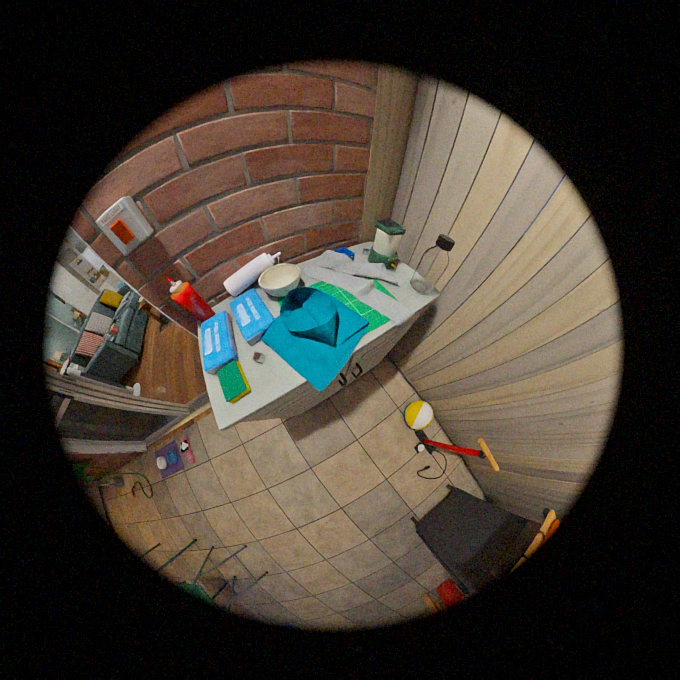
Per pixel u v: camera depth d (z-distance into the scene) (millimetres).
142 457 652
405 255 562
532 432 271
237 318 329
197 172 119
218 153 111
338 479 809
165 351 1221
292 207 311
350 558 478
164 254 199
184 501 570
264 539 536
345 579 357
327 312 335
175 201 136
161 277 228
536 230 120
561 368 163
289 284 347
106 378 733
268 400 280
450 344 592
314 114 107
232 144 109
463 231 302
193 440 854
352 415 1015
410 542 511
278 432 952
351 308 376
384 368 1169
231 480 751
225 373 278
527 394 293
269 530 584
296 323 333
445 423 863
